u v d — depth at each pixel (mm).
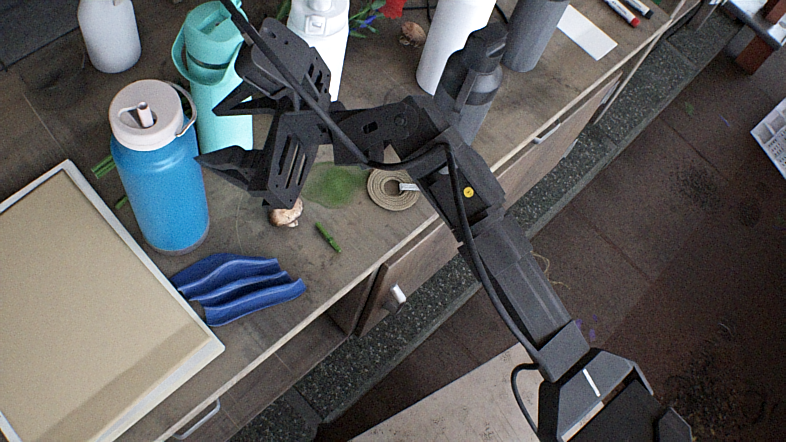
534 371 938
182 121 585
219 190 815
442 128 480
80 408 644
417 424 869
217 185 818
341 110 508
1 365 645
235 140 777
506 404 905
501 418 894
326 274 788
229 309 739
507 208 1550
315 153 557
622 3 1166
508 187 1298
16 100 821
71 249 727
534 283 487
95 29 788
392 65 972
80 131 818
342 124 493
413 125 474
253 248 786
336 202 838
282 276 770
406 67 975
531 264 490
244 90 560
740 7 2301
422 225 848
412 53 992
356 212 837
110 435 639
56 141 803
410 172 484
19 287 692
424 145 469
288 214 781
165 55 904
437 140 463
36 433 620
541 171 1513
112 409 651
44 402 638
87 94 847
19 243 717
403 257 1012
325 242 809
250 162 514
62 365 661
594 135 1856
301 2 679
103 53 830
